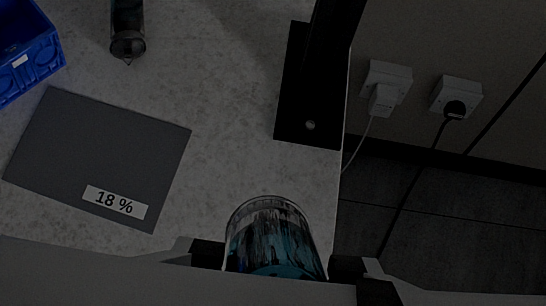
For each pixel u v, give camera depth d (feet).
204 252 0.529
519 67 3.182
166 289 0.362
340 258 0.557
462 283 3.944
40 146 1.403
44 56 1.447
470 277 3.971
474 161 4.176
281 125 1.496
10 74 1.389
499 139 3.922
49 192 1.351
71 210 1.345
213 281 0.385
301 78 1.493
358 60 3.386
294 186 1.445
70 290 0.336
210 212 1.388
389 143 4.151
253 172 1.449
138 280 0.369
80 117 1.454
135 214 1.354
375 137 4.151
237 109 1.526
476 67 3.258
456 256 4.035
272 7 1.700
